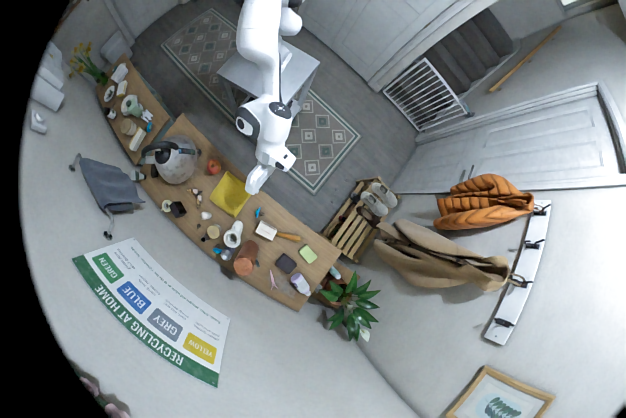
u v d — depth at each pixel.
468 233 0.885
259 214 0.809
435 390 0.415
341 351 0.686
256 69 0.852
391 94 2.192
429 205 1.294
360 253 1.460
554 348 0.242
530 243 0.561
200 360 0.205
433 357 0.544
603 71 0.449
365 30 1.453
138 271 0.245
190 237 0.647
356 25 1.445
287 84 0.930
